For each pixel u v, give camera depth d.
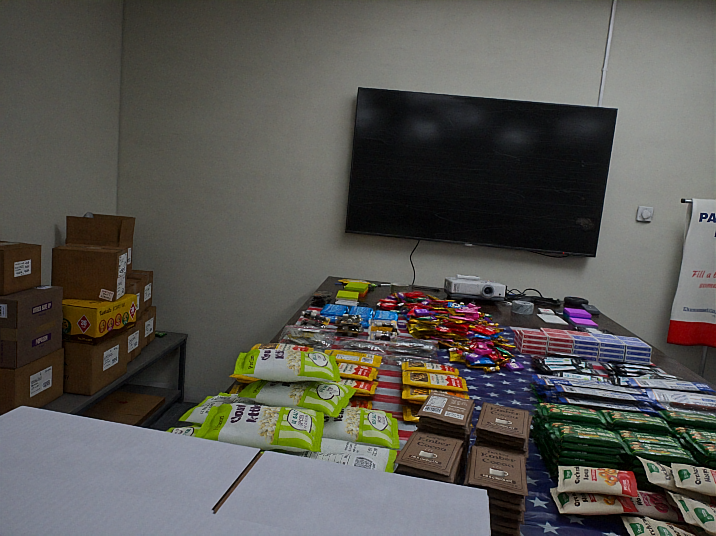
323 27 3.295
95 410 3.109
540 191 3.244
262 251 3.498
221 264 3.530
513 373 1.867
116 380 2.718
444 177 3.276
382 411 1.352
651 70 3.185
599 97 3.214
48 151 2.816
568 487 1.066
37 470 0.451
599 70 3.207
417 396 1.419
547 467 1.214
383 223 3.339
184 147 3.452
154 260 3.561
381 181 3.307
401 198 3.311
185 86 3.403
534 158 3.222
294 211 3.450
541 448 1.303
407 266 3.440
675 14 3.137
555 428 1.209
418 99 3.230
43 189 2.808
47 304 2.322
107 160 3.374
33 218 2.755
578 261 3.355
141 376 3.670
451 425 1.146
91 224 2.915
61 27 2.817
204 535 0.390
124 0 3.364
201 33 3.354
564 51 3.208
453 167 3.264
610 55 3.192
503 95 3.265
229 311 3.566
